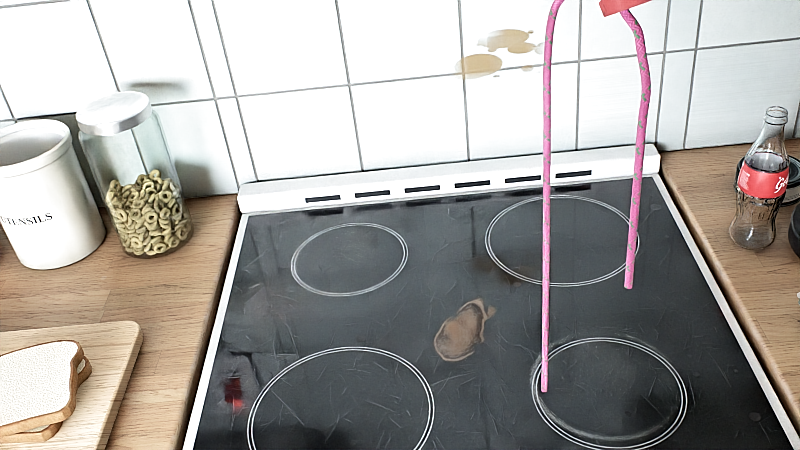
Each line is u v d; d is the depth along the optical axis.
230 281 1.003
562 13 1.008
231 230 1.091
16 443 0.787
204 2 0.989
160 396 0.844
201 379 0.869
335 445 0.774
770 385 0.783
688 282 0.912
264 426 0.802
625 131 1.110
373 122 1.093
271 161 1.125
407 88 1.064
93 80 1.046
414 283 0.960
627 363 0.822
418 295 0.942
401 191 1.107
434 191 1.109
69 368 0.829
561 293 0.919
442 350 0.864
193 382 0.868
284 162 1.127
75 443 0.779
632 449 0.735
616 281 0.926
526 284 0.938
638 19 1.015
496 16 1.008
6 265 1.070
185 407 0.835
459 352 0.858
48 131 1.054
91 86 1.051
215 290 0.987
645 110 0.432
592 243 0.988
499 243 1.007
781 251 0.932
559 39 1.028
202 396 0.847
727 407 0.763
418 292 0.946
